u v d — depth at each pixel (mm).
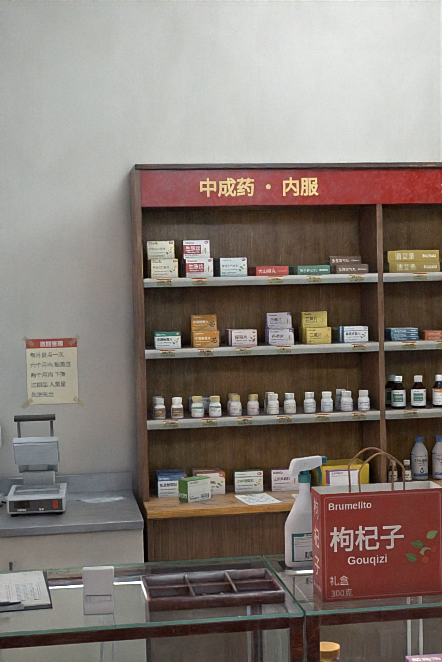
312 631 2337
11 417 4344
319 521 2403
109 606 2346
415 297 4561
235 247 4439
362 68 4503
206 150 4419
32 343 4343
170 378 4420
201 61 4402
